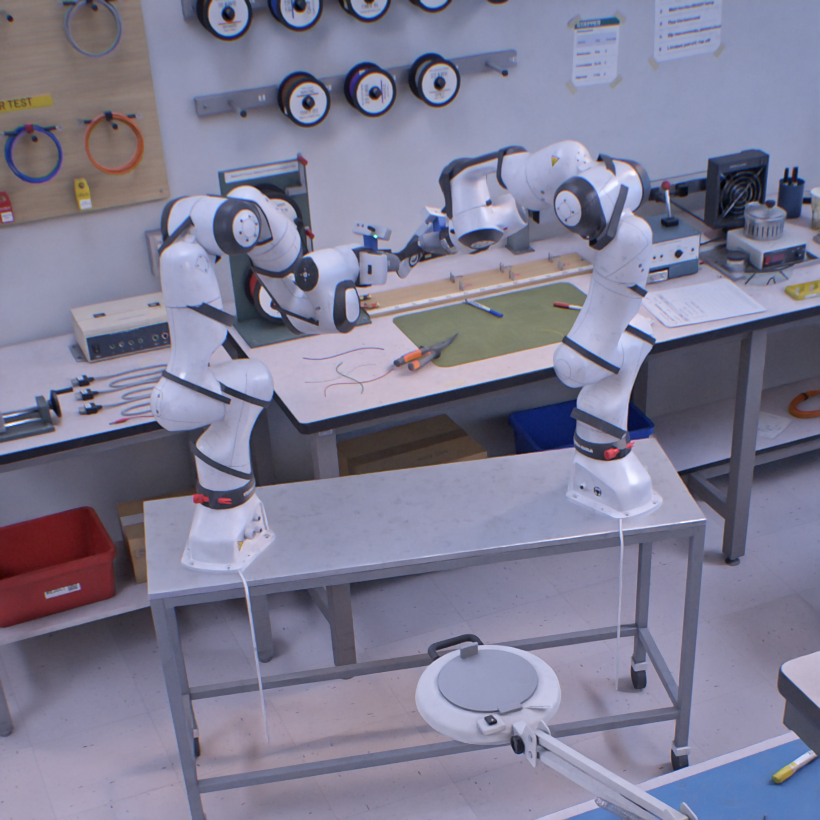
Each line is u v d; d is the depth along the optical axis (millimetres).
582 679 3950
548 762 1910
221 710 3875
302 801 3589
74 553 4040
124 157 3639
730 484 4223
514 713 2005
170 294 2837
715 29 4158
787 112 4413
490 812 3545
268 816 3549
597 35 4015
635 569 4365
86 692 3947
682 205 4435
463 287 3963
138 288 3856
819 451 4903
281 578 3053
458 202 3169
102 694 3938
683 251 3999
